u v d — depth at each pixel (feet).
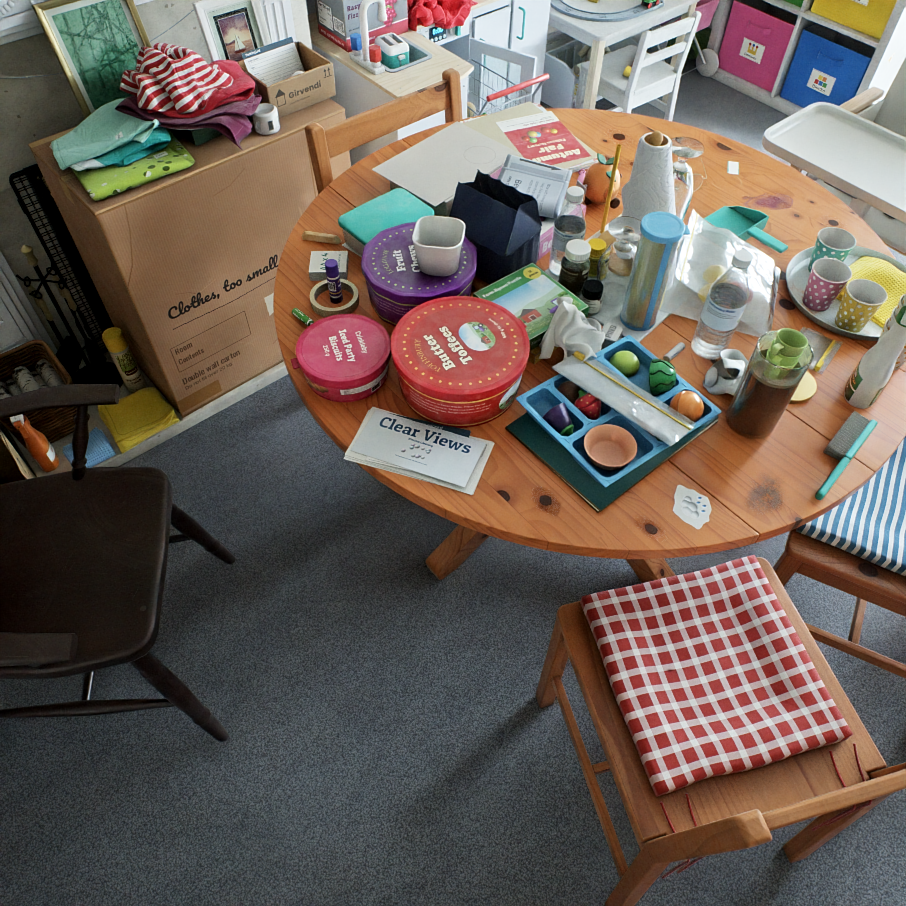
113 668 5.895
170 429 7.184
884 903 5.001
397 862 5.111
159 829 5.215
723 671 4.354
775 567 5.176
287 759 5.503
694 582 4.643
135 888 5.000
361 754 5.530
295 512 6.778
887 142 6.083
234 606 6.223
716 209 5.424
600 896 5.005
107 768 5.450
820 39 10.182
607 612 4.519
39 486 5.142
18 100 6.064
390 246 4.639
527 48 9.334
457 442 4.097
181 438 7.267
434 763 5.499
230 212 6.193
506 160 5.265
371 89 7.514
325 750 5.544
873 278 4.866
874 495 5.104
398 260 4.560
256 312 7.054
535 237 4.788
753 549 6.607
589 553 3.781
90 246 6.219
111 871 5.058
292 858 5.118
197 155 5.876
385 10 7.271
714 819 3.937
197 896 4.977
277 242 6.714
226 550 6.299
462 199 4.677
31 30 5.763
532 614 6.212
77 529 4.956
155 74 5.646
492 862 5.118
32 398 4.777
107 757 5.496
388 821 5.263
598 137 5.975
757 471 4.030
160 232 5.874
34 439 6.580
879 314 4.727
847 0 9.681
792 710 4.191
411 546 6.583
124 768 5.452
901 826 5.284
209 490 6.909
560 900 4.989
